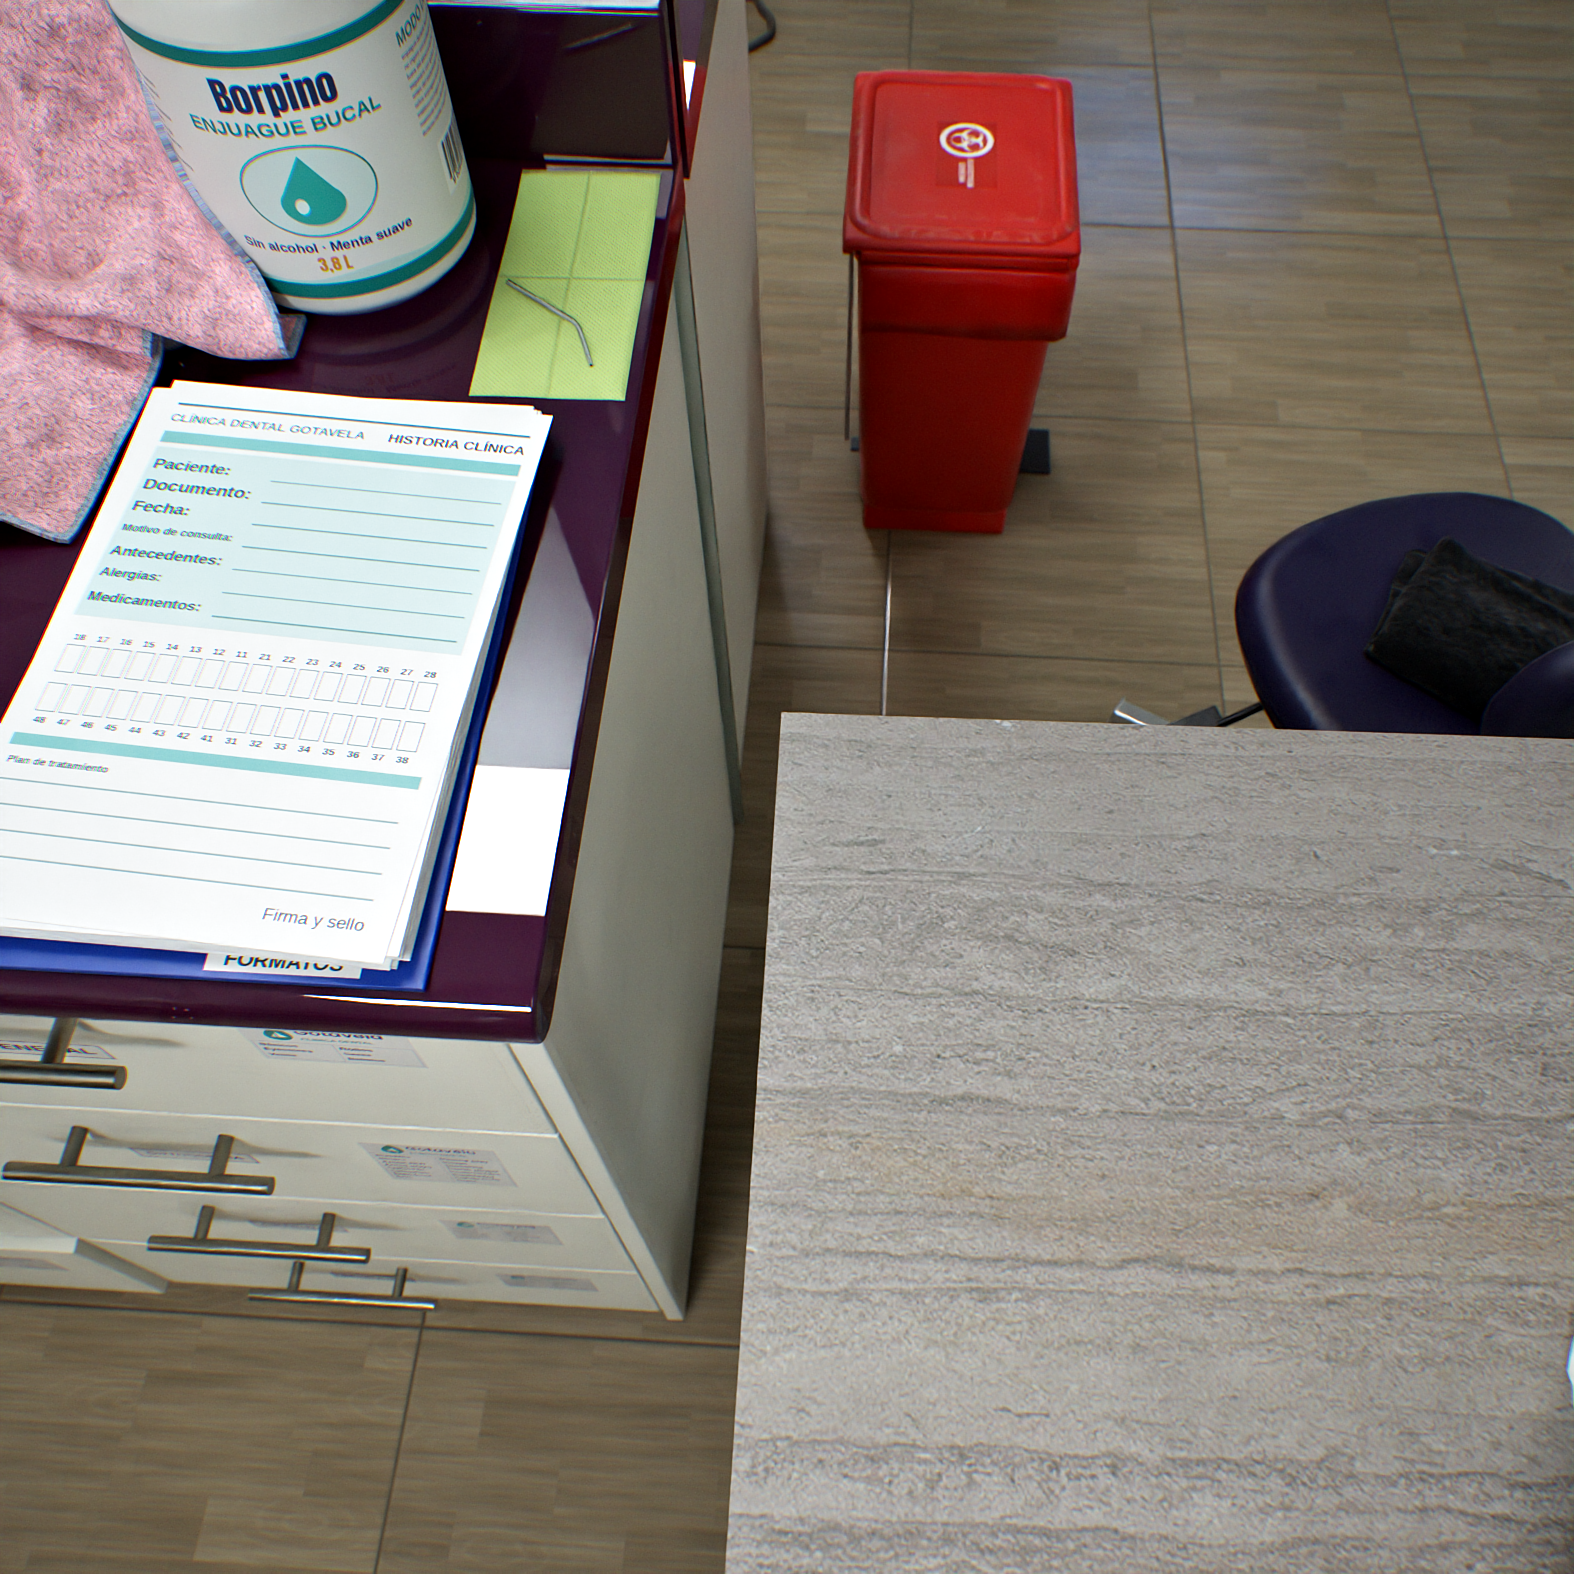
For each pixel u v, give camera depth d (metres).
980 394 1.696
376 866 0.610
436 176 0.771
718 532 1.357
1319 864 0.667
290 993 0.603
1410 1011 0.629
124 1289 1.375
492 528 0.707
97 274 0.748
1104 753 0.699
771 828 1.704
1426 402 2.068
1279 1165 0.594
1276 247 2.243
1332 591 1.282
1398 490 1.981
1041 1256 0.575
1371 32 2.540
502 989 0.602
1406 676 1.218
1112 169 2.342
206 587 0.688
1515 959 0.642
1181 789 0.688
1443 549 1.261
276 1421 1.368
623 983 0.922
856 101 1.622
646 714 0.962
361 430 0.741
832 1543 0.522
